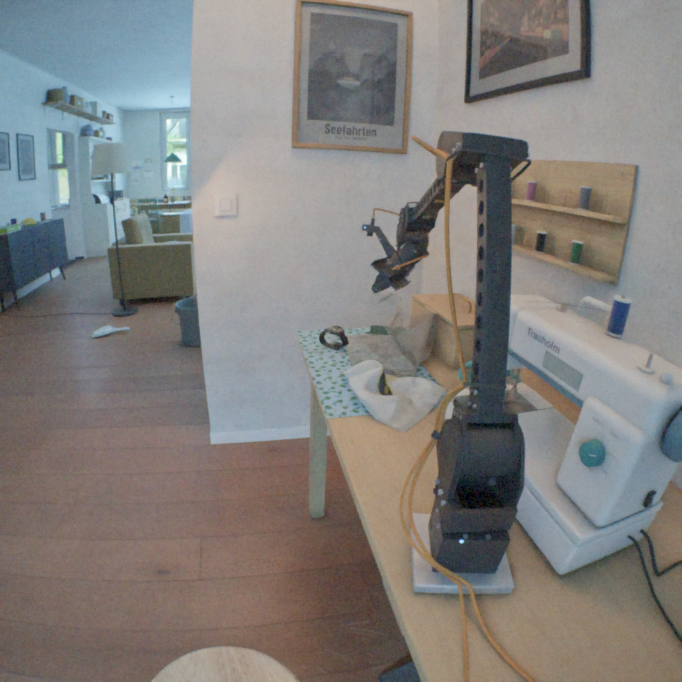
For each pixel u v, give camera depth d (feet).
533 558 1.573
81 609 3.236
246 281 5.299
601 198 2.461
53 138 25.168
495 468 1.395
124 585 3.624
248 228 5.038
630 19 1.823
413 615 1.352
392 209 5.310
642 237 2.197
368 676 2.925
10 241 10.838
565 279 2.985
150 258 12.019
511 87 3.198
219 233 4.986
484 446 1.394
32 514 4.299
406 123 4.821
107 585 3.581
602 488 1.346
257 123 4.553
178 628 3.257
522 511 1.738
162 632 3.186
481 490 1.609
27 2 6.913
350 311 5.763
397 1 4.203
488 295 1.416
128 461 5.563
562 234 2.912
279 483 5.392
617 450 1.286
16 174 12.327
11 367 8.031
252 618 3.464
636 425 1.233
